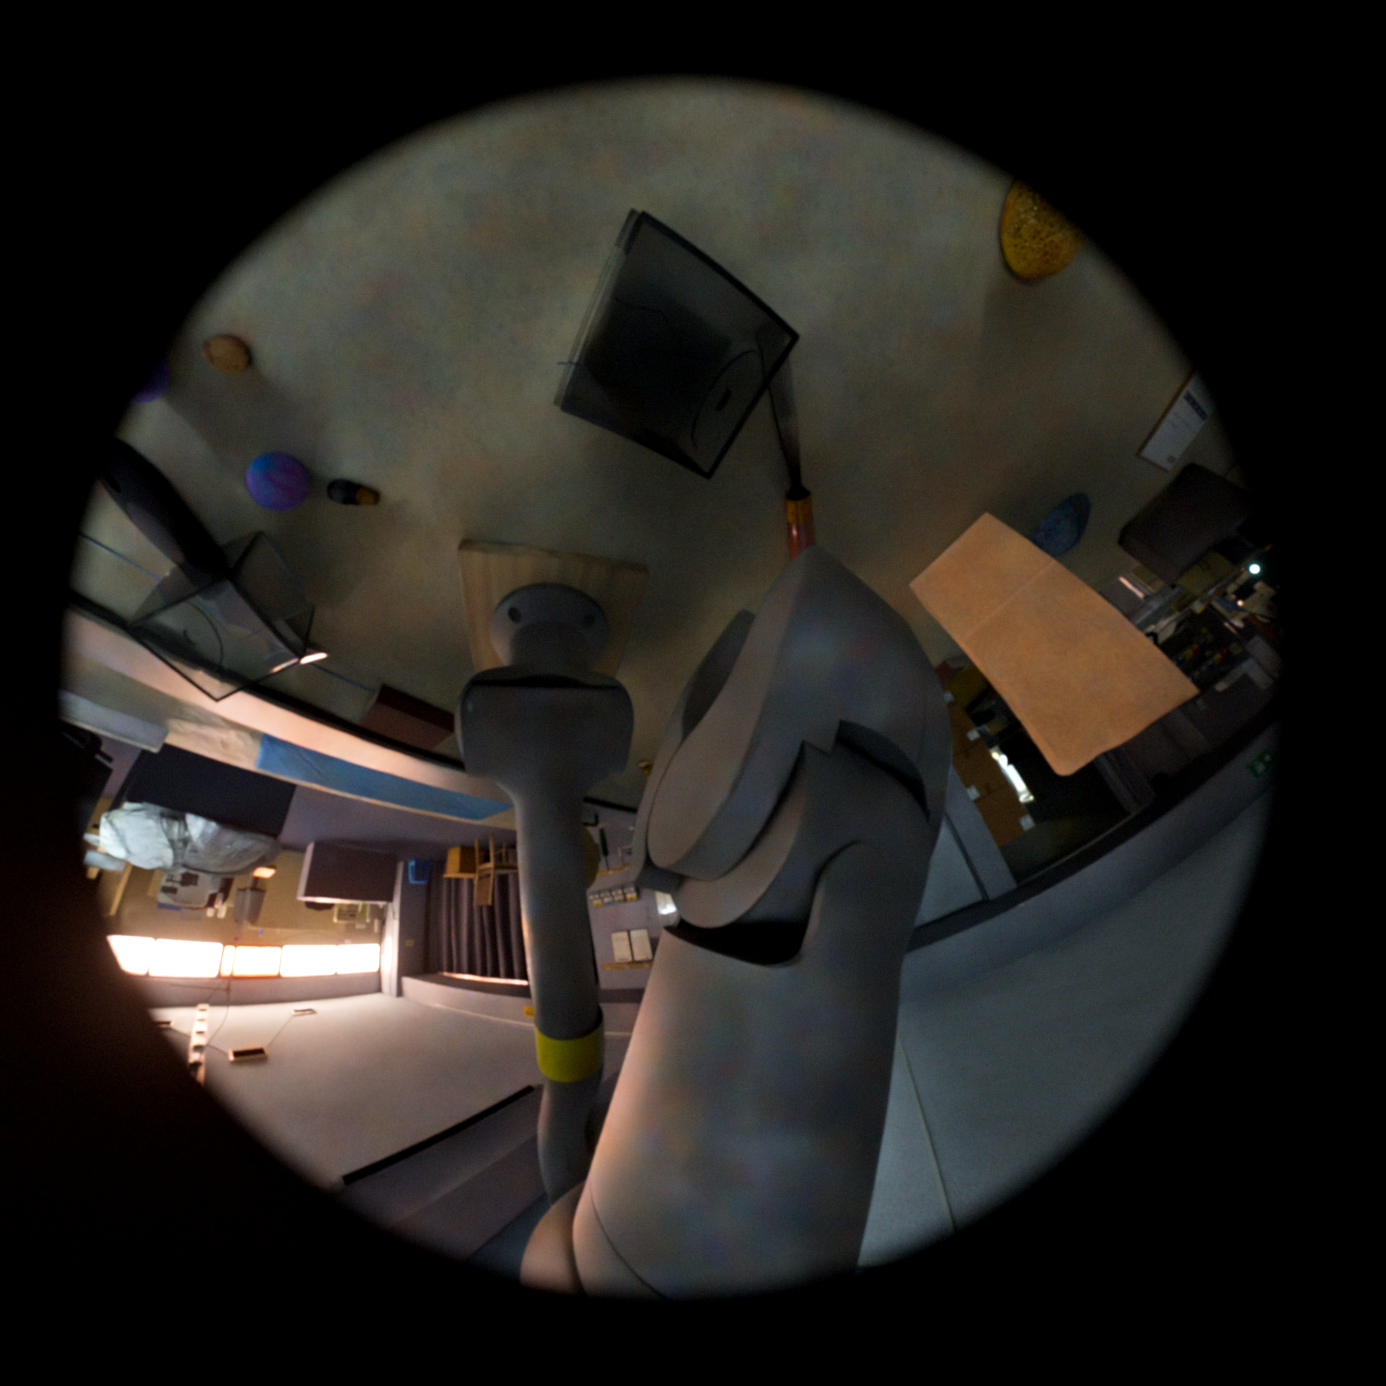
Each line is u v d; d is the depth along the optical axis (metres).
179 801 0.712
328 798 2.043
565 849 0.177
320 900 2.772
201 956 1.573
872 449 0.201
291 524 0.137
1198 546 0.206
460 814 0.630
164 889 0.658
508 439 0.154
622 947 2.687
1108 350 0.109
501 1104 1.056
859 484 0.226
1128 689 0.148
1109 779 1.398
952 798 2.024
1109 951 0.729
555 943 0.156
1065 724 0.193
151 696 0.162
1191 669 1.201
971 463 0.214
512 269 0.086
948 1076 0.690
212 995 1.438
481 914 3.871
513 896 3.766
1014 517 0.275
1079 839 2.054
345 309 0.072
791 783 0.063
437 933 4.106
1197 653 1.188
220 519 0.110
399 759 0.365
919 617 0.412
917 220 0.075
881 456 0.206
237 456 0.093
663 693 0.418
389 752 0.346
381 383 0.106
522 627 0.231
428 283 0.079
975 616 0.274
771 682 0.067
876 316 0.123
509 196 0.061
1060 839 2.309
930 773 0.080
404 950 3.629
